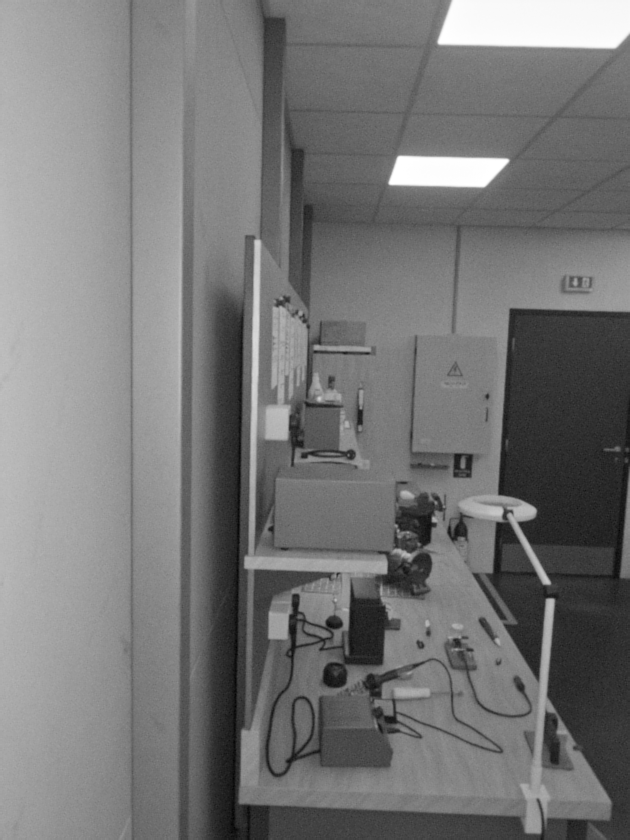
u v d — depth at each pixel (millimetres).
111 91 667
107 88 655
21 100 479
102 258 657
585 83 2341
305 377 3499
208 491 1281
